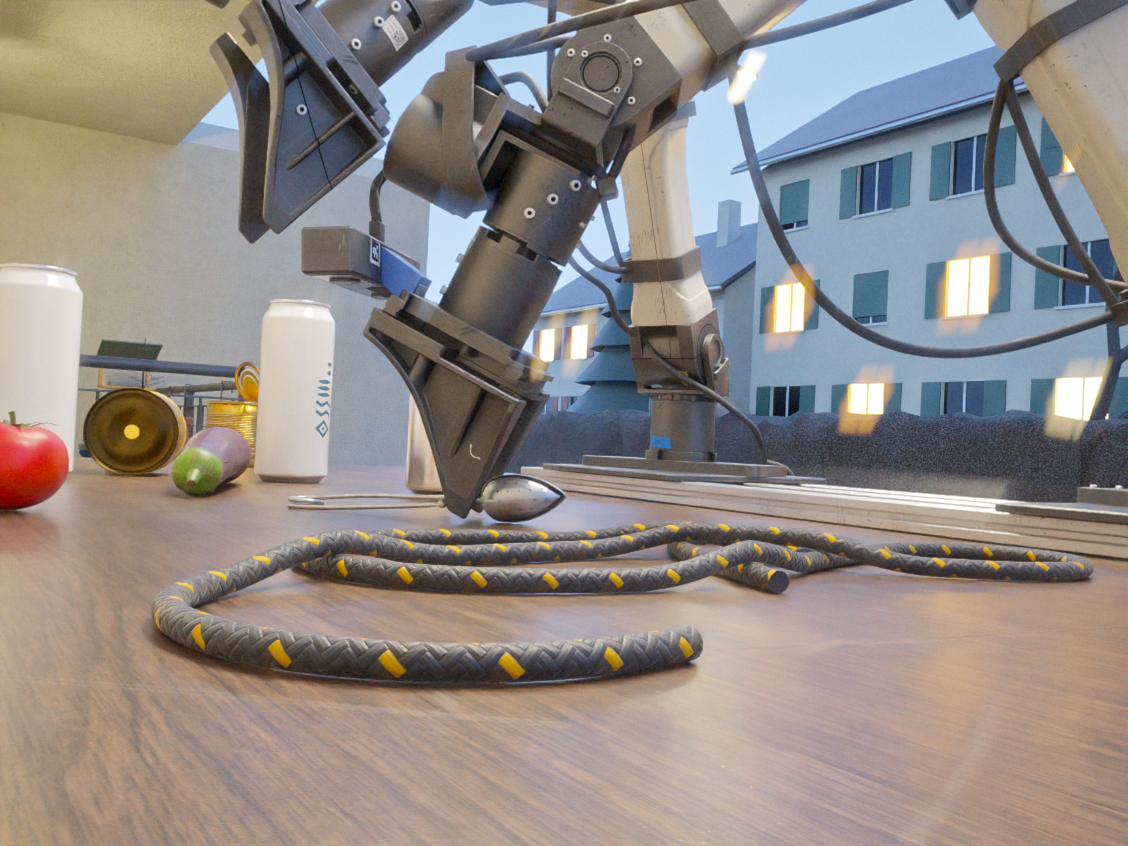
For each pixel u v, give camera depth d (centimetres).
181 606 22.9
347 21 57.9
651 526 45.4
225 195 679.6
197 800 13.3
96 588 29.6
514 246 56.7
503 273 56.8
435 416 58.0
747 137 55.8
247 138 60.4
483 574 31.9
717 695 20.3
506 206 57.0
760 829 13.3
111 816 12.7
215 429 77.3
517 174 57.1
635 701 19.6
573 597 32.2
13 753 14.8
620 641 21.6
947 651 26.2
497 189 61.9
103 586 30.0
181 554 38.1
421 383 57.2
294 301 90.5
